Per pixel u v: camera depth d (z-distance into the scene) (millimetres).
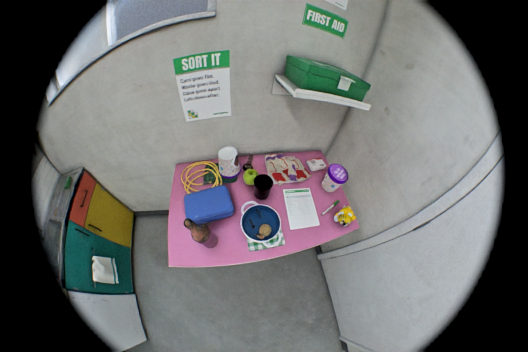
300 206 675
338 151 853
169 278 853
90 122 292
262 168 789
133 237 971
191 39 283
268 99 574
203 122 588
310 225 620
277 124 701
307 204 685
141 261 856
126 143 502
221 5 206
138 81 317
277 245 553
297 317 795
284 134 767
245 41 346
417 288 233
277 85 520
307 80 343
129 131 463
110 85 250
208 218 530
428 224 285
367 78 489
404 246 385
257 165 797
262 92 540
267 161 780
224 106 553
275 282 1006
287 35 345
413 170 369
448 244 168
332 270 946
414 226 346
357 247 687
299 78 368
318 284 1004
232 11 236
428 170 298
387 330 247
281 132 751
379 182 561
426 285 195
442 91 159
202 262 465
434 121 237
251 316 782
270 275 1043
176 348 373
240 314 783
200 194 570
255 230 575
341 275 824
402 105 360
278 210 653
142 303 582
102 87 229
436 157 257
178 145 645
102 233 525
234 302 849
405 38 185
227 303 833
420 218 320
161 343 349
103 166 523
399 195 445
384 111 462
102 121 338
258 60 419
